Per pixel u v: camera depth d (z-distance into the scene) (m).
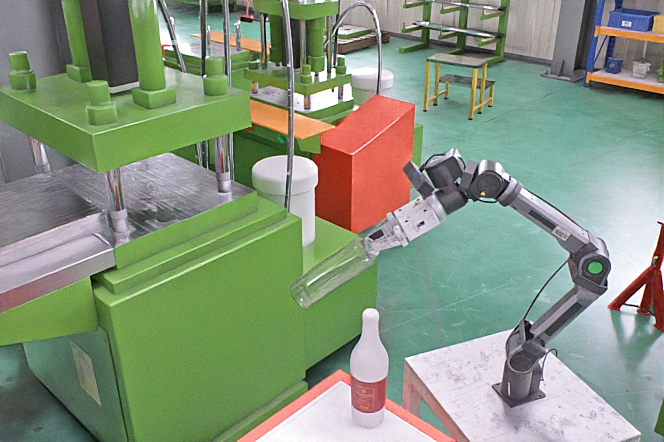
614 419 1.486
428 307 3.375
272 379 2.636
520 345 1.464
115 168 1.936
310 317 2.741
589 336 3.157
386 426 1.454
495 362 1.663
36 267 1.905
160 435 2.271
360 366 1.371
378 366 1.369
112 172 1.998
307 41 3.765
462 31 8.019
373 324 1.344
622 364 2.973
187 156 4.798
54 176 2.498
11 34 2.973
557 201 4.494
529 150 5.351
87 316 2.016
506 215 4.307
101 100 1.891
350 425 1.457
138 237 2.066
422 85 7.074
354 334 3.032
